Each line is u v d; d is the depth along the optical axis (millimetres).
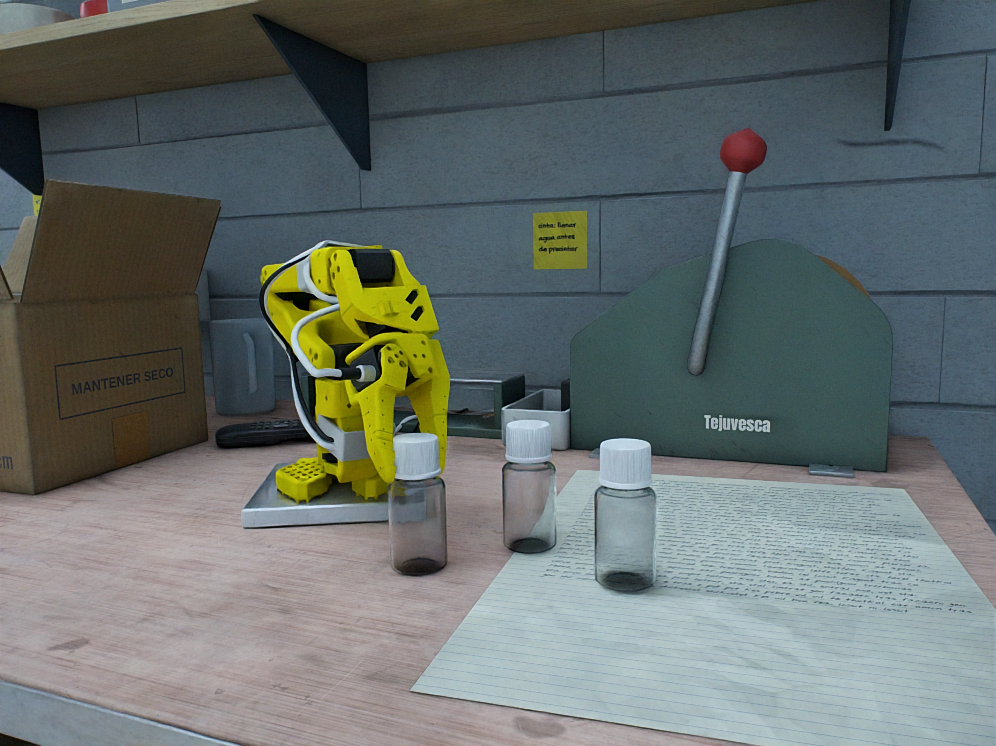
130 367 816
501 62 1023
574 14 896
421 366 532
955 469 883
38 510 669
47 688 382
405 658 401
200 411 920
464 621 440
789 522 597
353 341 635
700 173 945
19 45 978
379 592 484
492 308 1076
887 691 360
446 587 490
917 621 429
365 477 620
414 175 1093
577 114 993
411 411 1040
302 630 435
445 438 542
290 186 1176
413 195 1098
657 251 978
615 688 367
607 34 966
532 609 454
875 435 735
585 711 348
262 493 650
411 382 545
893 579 487
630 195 984
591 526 597
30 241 1034
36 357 710
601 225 1001
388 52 1037
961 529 577
